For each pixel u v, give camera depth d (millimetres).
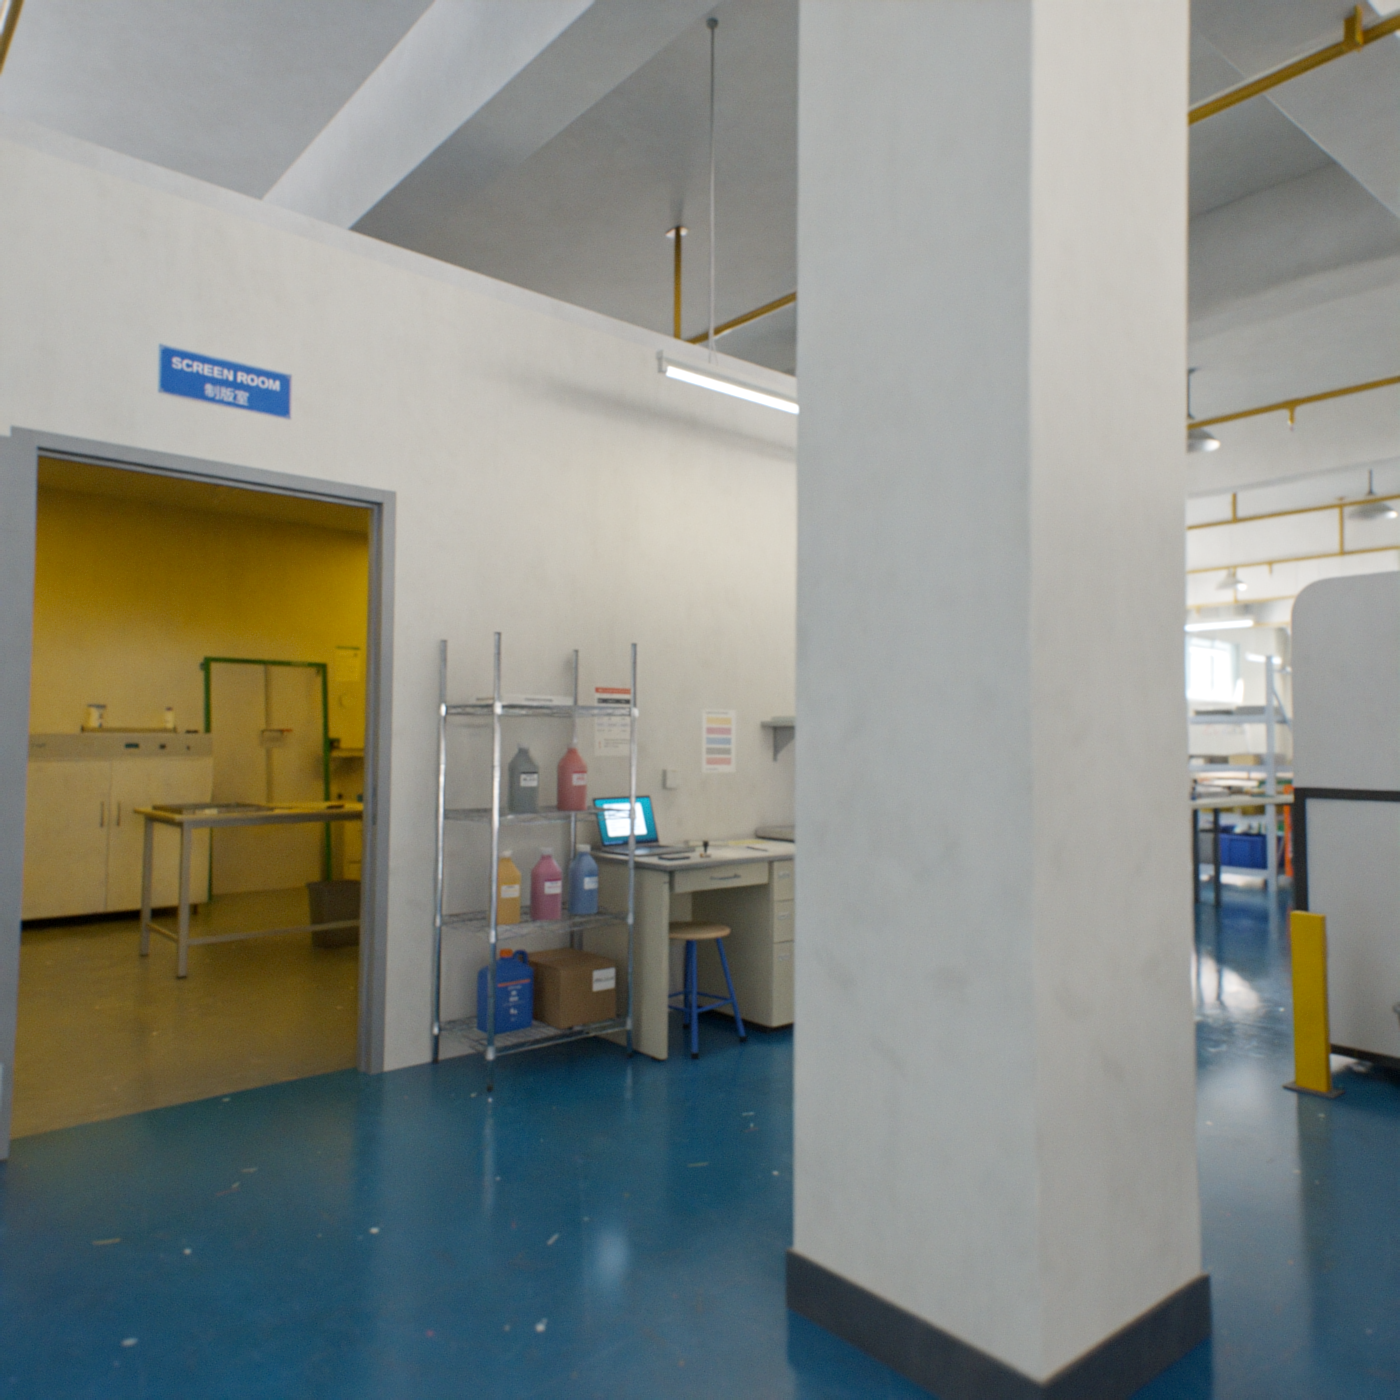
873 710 2196
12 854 3139
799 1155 2315
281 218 3769
